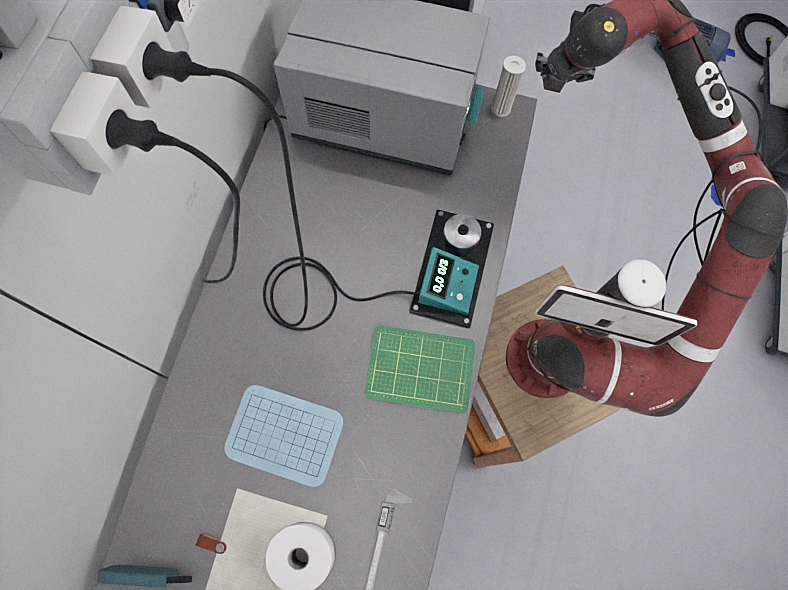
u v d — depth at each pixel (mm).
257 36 1445
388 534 1226
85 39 530
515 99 1582
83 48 531
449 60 1257
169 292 1341
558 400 1468
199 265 1477
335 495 1252
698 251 1090
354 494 1253
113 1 553
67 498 1089
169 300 1352
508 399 1468
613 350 1123
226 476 1262
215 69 573
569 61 1089
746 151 1027
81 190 604
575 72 1096
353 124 1395
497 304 1549
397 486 1259
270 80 1623
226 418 1303
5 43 501
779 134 2429
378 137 1418
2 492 878
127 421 1282
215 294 1397
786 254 2217
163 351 1388
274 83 1661
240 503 1244
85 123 519
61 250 900
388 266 1422
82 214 932
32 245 826
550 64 1118
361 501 1248
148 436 1288
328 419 1302
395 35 1279
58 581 1113
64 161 552
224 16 1236
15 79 496
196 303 1520
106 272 1050
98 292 1040
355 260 1427
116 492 1304
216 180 1443
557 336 1193
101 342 1092
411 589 1190
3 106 487
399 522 1234
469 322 1366
